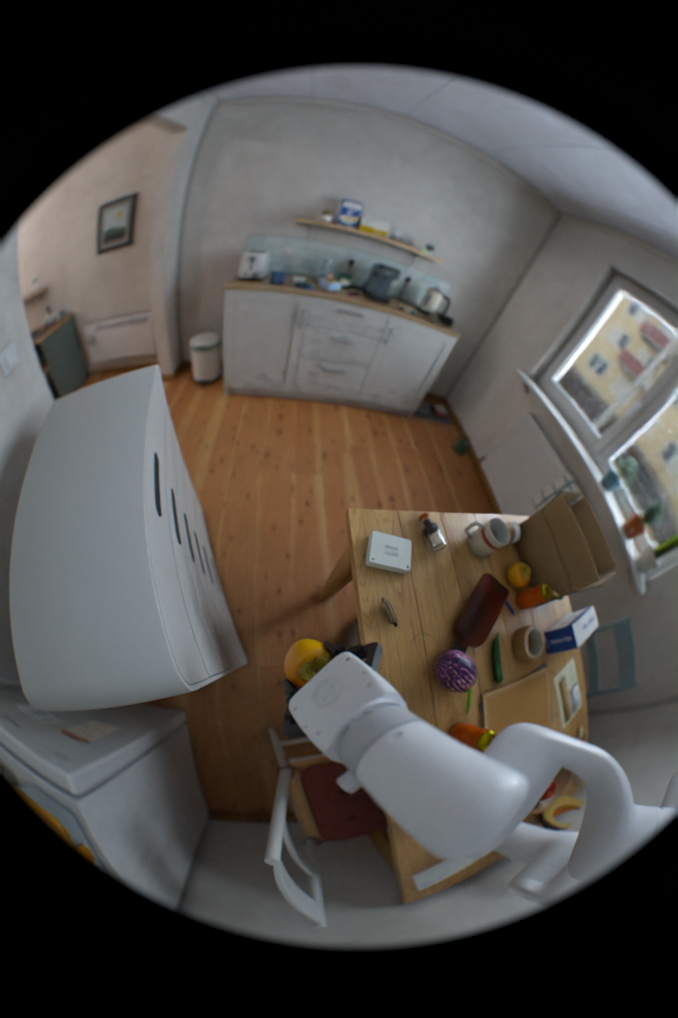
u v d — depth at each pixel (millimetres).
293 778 436
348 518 609
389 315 1338
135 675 210
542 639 528
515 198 648
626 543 803
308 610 1150
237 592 1088
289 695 265
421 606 541
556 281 1016
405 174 649
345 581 859
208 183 488
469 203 802
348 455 1734
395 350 1583
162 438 549
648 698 453
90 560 255
